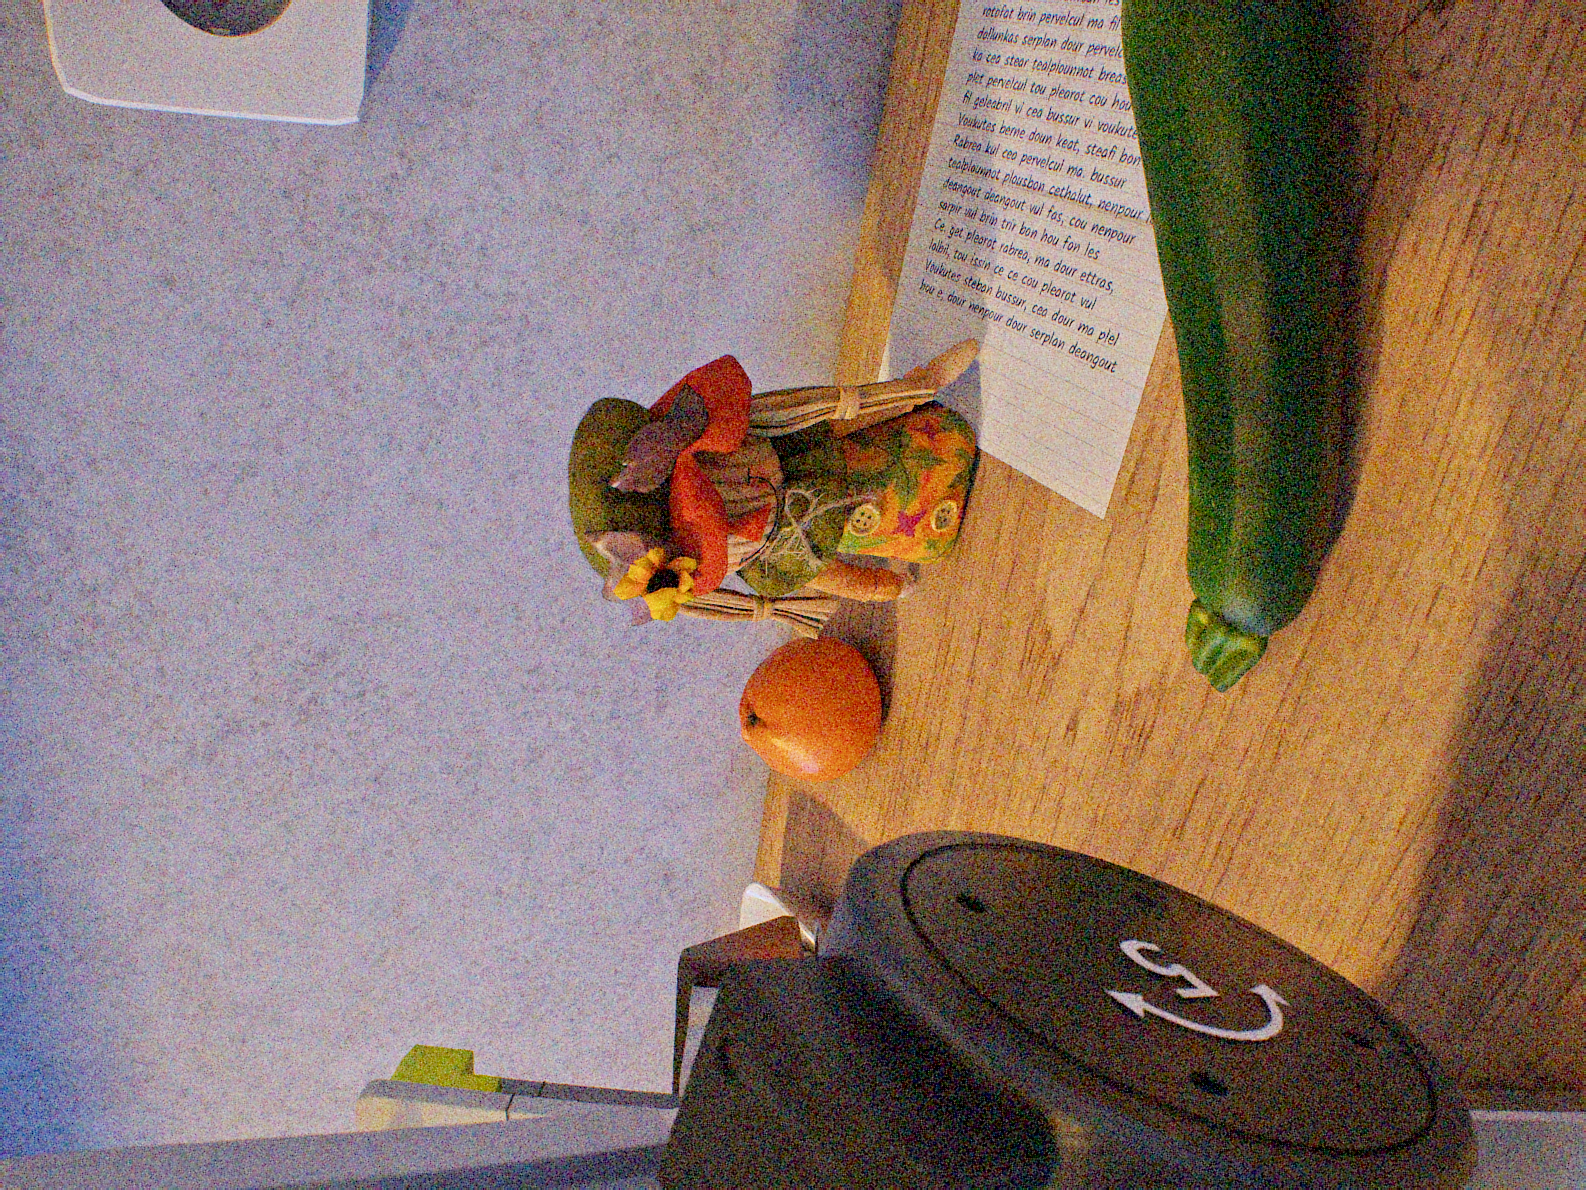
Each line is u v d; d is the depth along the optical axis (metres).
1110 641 0.334
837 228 0.404
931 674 0.408
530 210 0.334
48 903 0.340
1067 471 0.338
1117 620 0.330
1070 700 0.351
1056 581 0.349
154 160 0.263
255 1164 0.082
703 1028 0.202
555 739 0.443
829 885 0.489
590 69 0.321
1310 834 0.283
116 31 0.235
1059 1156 0.063
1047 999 0.075
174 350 0.289
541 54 0.310
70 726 0.320
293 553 0.342
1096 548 0.333
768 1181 0.067
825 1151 0.064
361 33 0.268
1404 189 0.234
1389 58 0.230
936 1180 0.057
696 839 0.518
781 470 0.334
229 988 0.402
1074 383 0.330
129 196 0.263
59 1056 0.368
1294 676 0.281
